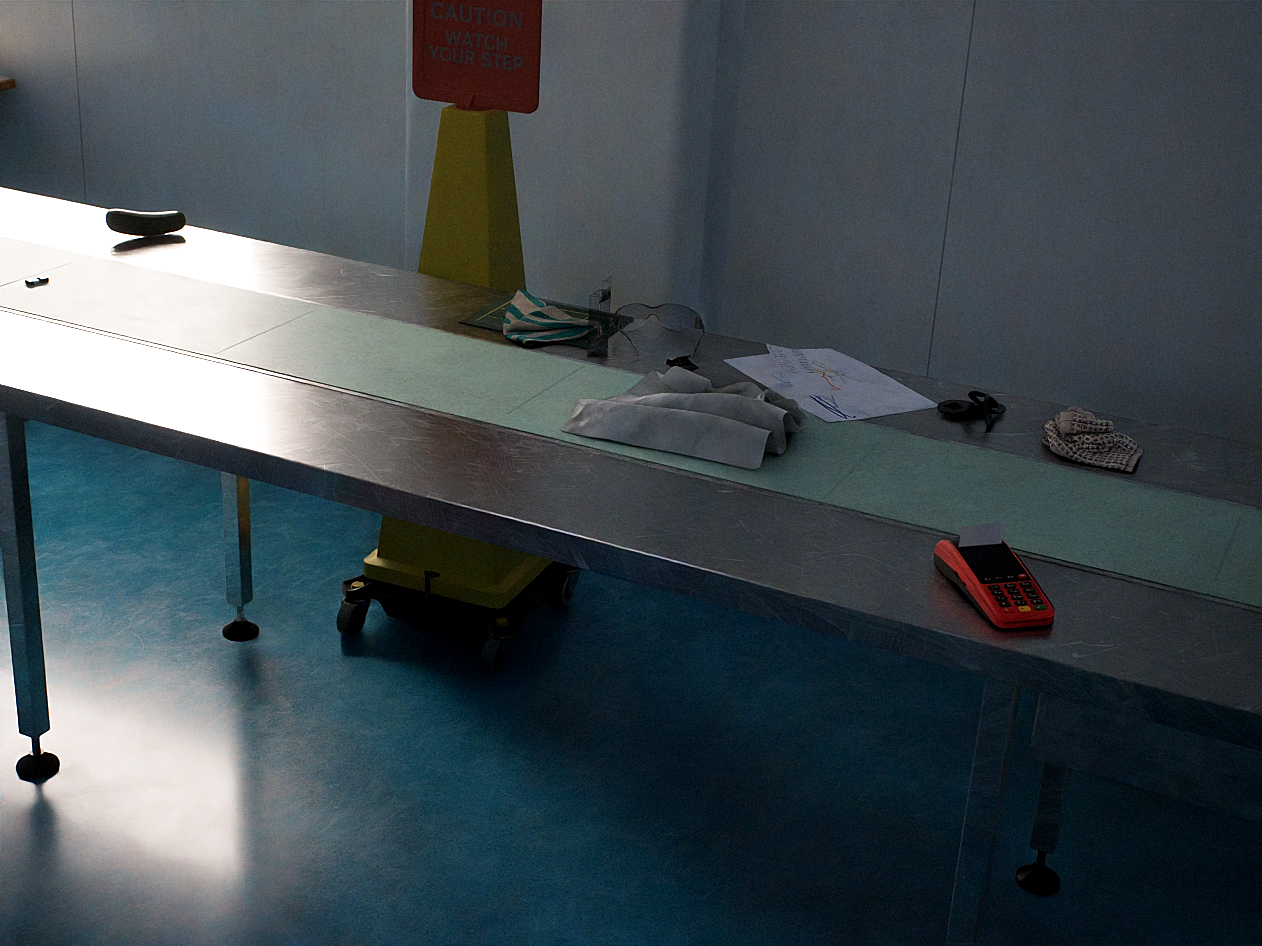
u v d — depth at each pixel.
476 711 3.252
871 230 3.675
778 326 3.845
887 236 3.664
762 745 3.196
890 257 3.676
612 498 2.293
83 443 4.307
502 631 3.358
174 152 4.430
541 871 2.814
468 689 3.324
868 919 2.745
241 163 4.348
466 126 3.167
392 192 4.177
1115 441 2.512
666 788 3.051
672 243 3.688
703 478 2.367
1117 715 2.171
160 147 4.445
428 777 3.044
